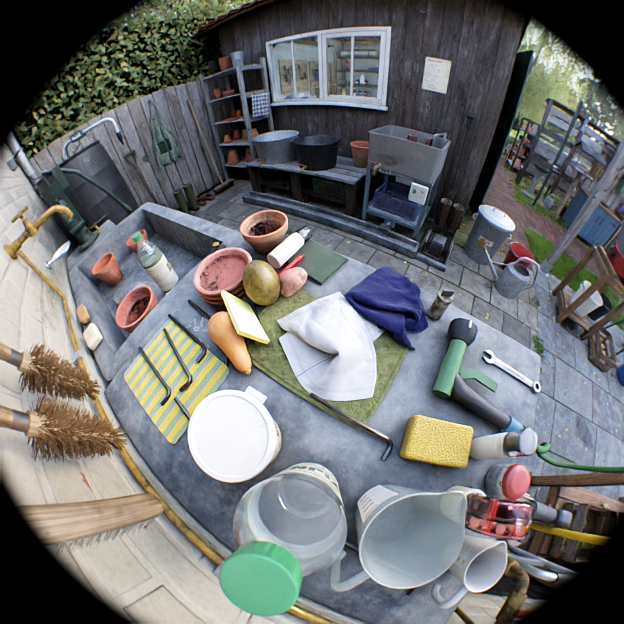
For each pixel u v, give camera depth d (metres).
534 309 1.481
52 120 0.603
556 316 1.431
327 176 1.776
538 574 0.146
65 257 0.790
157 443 0.303
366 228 1.951
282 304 0.461
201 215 2.310
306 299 0.466
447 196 1.846
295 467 0.208
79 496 0.108
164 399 0.340
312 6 0.795
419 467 0.289
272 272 0.416
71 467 0.130
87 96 0.747
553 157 2.300
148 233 0.962
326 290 0.484
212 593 0.114
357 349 0.384
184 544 0.172
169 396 0.348
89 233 0.734
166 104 1.428
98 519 0.073
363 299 0.439
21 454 0.071
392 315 0.420
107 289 0.785
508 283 1.463
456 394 0.325
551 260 1.590
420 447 0.274
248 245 0.577
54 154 0.759
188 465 0.288
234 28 1.099
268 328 0.431
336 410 0.332
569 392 1.044
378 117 1.580
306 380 0.372
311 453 0.311
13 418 0.062
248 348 0.408
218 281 0.459
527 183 3.415
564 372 1.139
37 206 0.657
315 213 2.102
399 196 1.930
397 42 0.902
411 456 0.269
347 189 1.800
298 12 0.871
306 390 0.365
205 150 2.249
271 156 1.913
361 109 1.585
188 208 2.394
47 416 0.101
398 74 1.148
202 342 0.420
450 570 0.159
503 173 3.535
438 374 0.354
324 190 2.086
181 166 2.104
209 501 0.257
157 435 0.311
